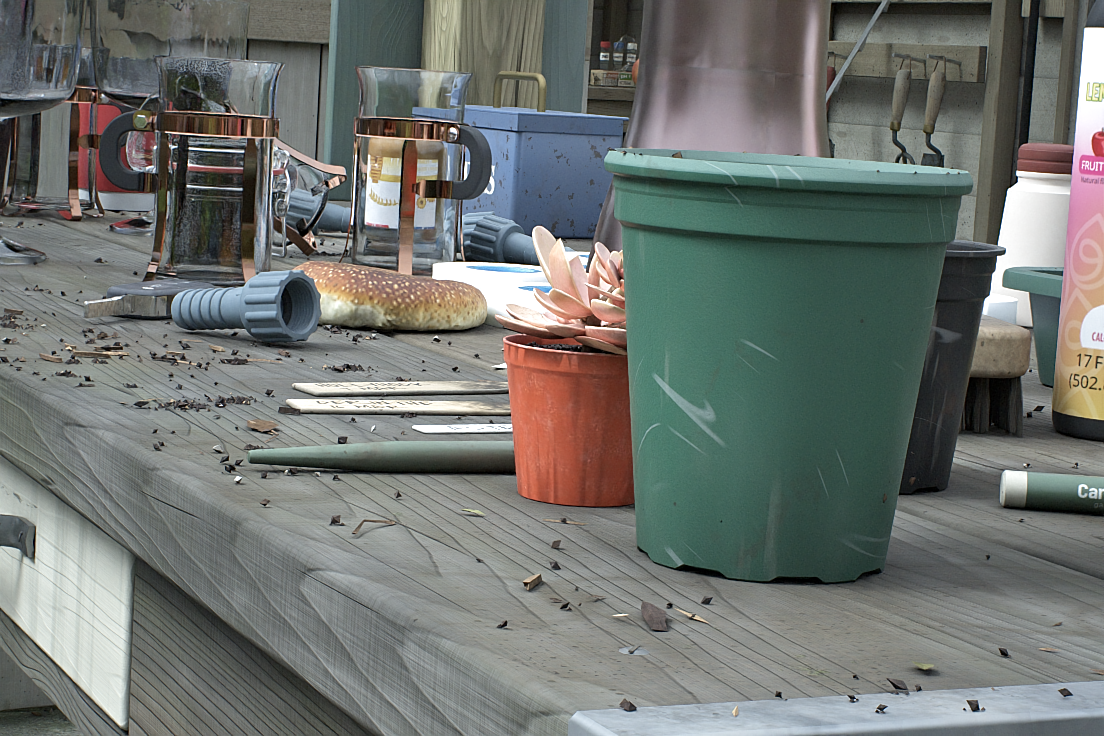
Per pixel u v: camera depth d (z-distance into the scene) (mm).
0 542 1133
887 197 674
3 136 1969
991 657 621
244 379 1056
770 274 675
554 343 836
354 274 1270
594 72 5762
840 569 699
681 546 702
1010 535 794
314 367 1111
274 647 724
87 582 1030
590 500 798
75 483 933
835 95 5297
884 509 708
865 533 702
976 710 563
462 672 597
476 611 638
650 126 995
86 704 1039
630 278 708
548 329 784
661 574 699
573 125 2028
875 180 669
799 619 651
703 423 691
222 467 832
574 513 786
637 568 705
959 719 557
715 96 980
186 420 931
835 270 676
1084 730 570
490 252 1687
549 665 585
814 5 990
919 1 4922
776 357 680
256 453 827
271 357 1138
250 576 744
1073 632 656
